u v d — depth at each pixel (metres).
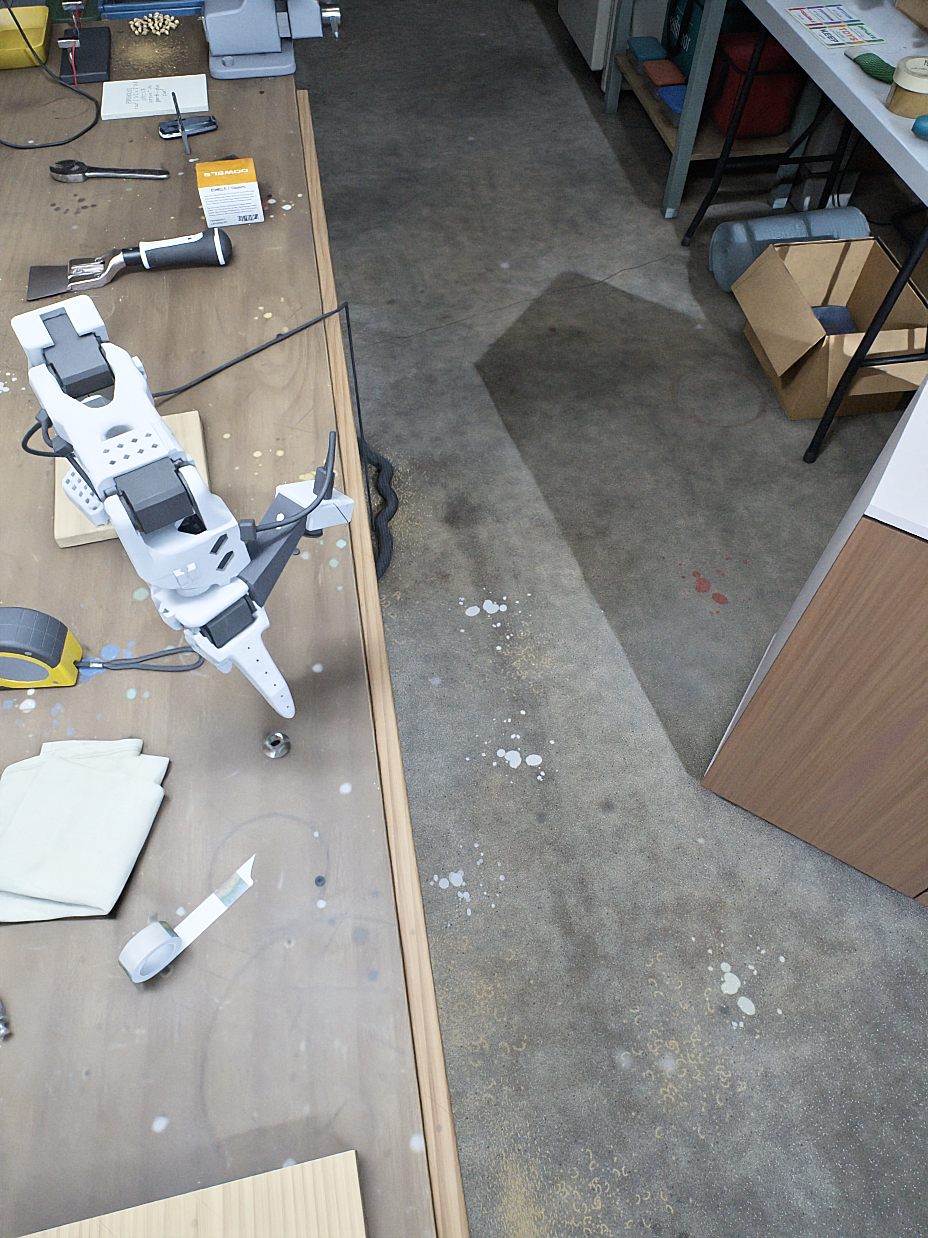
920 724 1.133
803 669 1.182
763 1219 1.216
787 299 2.086
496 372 2.289
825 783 1.348
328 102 3.179
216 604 0.502
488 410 2.201
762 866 1.513
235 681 0.665
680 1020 1.366
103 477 0.454
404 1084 0.505
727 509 2.007
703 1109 1.295
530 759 1.629
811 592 1.213
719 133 2.653
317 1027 0.523
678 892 1.485
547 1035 1.352
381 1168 0.481
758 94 2.513
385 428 2.159
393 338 2.370
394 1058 0.513
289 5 1.238
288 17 1.264
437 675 1.737
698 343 2.366
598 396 2.235
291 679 0.666
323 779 0.617
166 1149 0.485
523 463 2.090
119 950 0.548
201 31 1.361
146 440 0.470
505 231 2.684
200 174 1.009
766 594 1.863
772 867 1.512
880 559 0.974
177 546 0.476
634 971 1.409
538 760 1.628
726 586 1.875
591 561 1.913
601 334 2.386
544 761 1.628
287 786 0.614
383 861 0.583
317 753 0.629
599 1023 1.363
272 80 1.264
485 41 3.498
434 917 1.457
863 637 1.076
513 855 1.521
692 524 1.979
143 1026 0.522
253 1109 0.497
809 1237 1.204
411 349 2.342
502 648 1.776
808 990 1.394
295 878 0.576
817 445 2.060
